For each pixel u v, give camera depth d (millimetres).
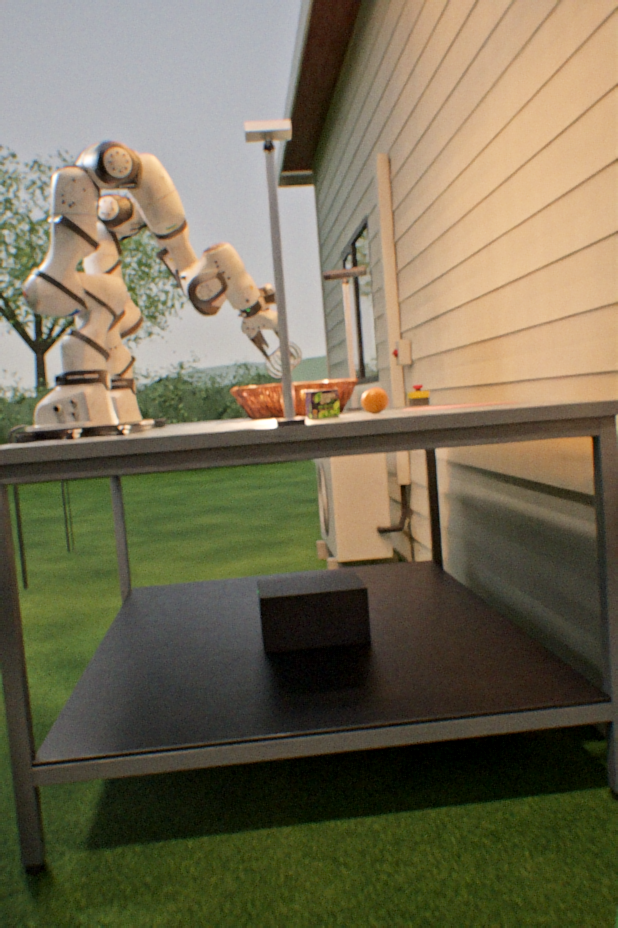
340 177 5627
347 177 5334
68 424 1956
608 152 1744
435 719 1649
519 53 2209
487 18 2432
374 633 2270
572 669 1863
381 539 3970
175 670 2078
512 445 2531
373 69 4184
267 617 2159
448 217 3023
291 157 6978
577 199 1925
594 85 1785
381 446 1600
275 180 1565
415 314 3697
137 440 1546
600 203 1810
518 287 2364
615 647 1674
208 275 2133
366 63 4338
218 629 2437
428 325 3479
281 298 1586
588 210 1872
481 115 2564
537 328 2244
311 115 5999
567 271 2015
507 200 2395
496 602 2834
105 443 1541
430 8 3042
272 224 1570
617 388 1802
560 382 2116
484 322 2703
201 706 1810
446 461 3365
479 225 2676
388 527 3928
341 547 3955
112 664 2170
